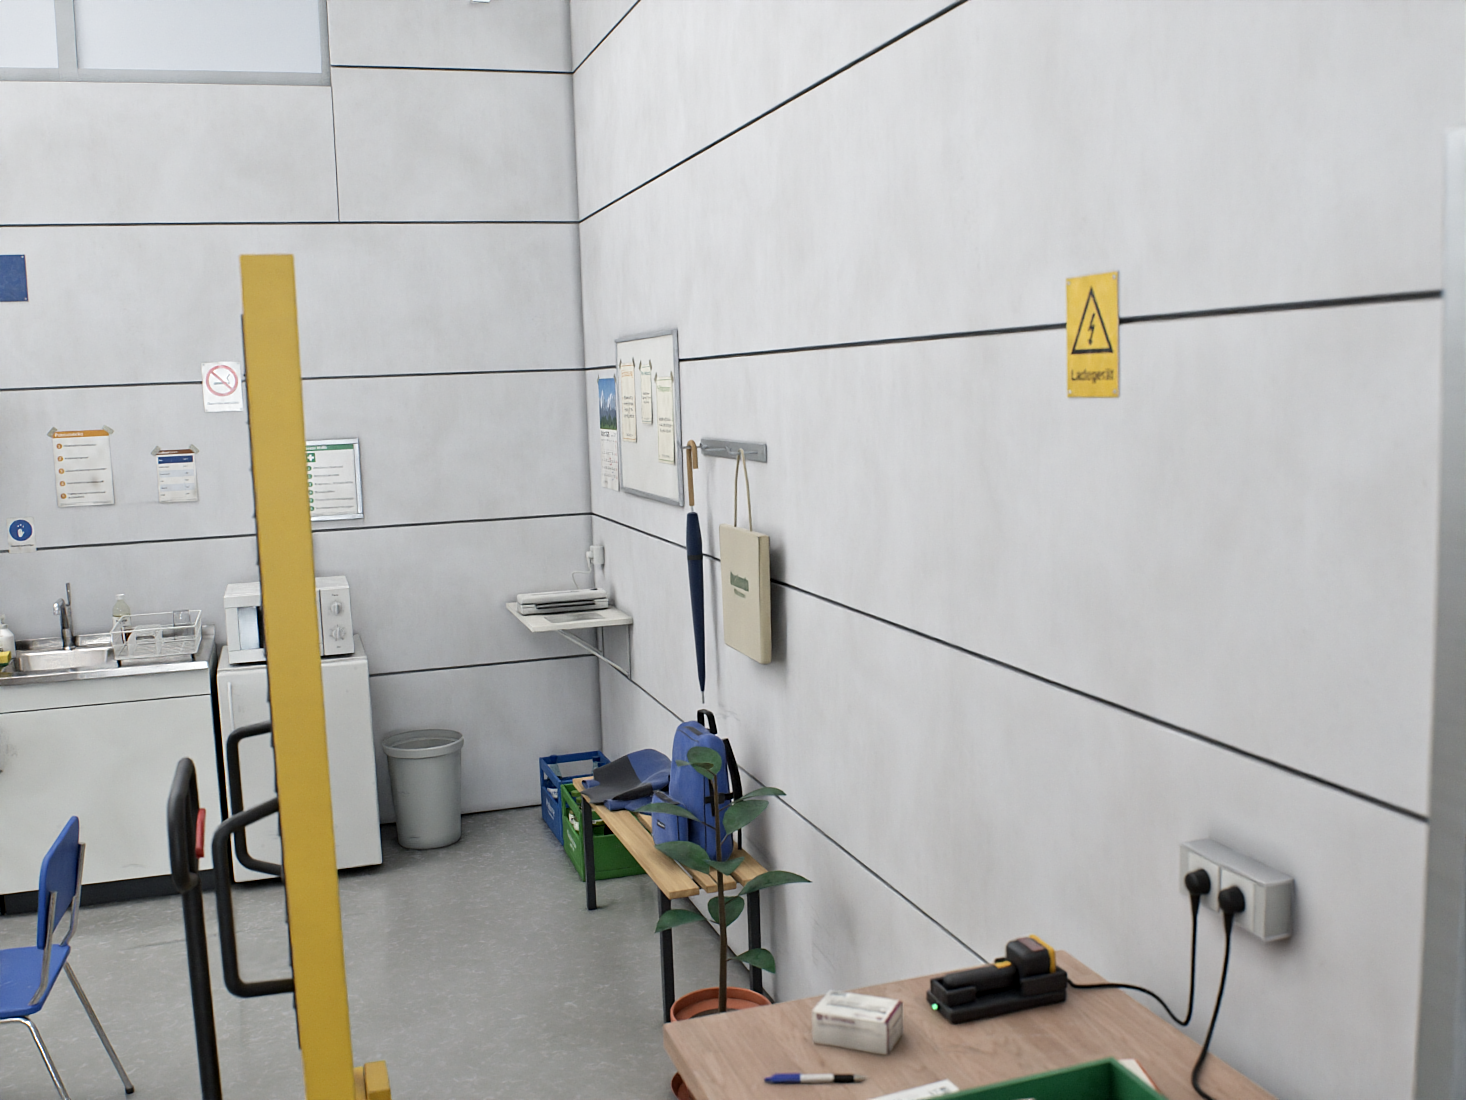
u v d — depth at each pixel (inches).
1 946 181.13
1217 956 79.39
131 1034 154.88
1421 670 63.30
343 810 203.13
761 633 145.62
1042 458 94.43
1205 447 77.48
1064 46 88.00
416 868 208.10
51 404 206.81
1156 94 79.27
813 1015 77.52
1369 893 67.36
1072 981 84.40
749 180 147.36
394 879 203.60
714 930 180.88
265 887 201.57
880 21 113.73
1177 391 79.56
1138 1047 75.66
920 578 114.15
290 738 78.54
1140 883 86.50
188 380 212.73
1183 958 82.59
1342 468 67.33
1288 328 70.28
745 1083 73.49
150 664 192.88
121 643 201.44
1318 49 66.61
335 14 213.85
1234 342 74.43
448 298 224.05
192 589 216.12
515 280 227.18
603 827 212.21
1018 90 93.82
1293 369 70.16
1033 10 91.18
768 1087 72.98
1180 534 80.26
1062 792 94.87
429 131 220.30
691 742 155.22
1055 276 91.17
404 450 224.36
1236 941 77.63
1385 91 62.75
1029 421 95.73
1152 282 81.07
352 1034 153.96
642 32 183.84
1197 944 81.17
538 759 236.90
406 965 172.55
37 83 201.48
